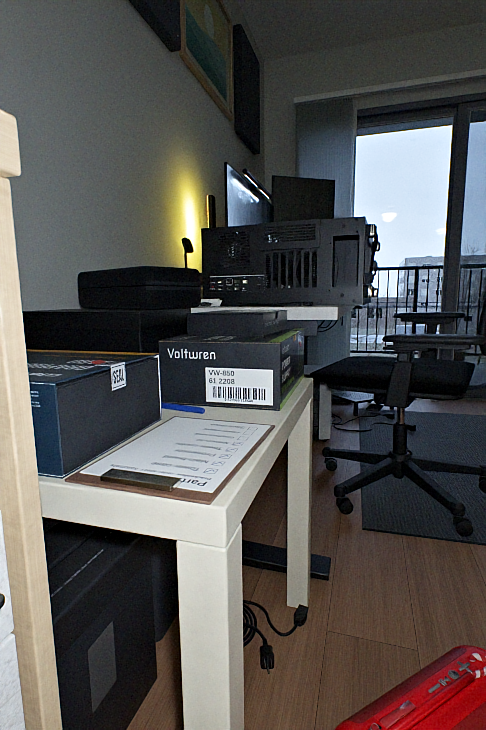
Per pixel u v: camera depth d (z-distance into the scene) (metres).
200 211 1.972
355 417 2.558
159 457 0.466
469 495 1.534
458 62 2.658
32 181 0.991
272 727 0.719
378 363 1.562
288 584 0.986
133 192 1.412
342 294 1.022
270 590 1.056
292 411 0.681
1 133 0.235
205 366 0.690
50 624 0.300
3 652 0.261
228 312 0.804
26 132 0.969
